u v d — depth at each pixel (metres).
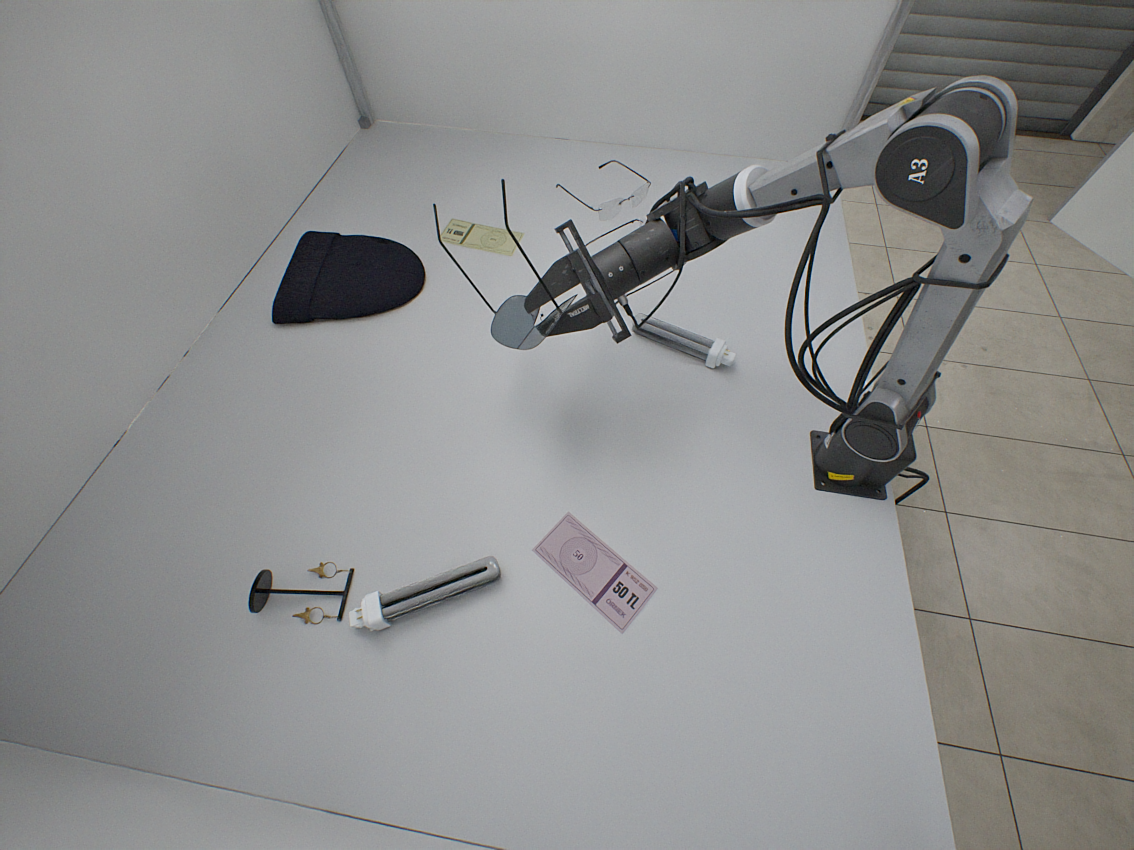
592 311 0.575
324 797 0.464
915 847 0.448
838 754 0.485
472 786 0.469
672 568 0.580
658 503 0.623
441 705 0.504
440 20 0.921
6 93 0.504
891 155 0.350
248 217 0.825
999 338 1.802
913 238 2.099
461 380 0.724
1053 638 1.262
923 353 0.448
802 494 0.631
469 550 0.590
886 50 0.836
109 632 0.539
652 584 0.569
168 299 0.707
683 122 1.002
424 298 0.812
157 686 0.511
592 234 0.902
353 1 0.918
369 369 0.733
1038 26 2.222
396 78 1.022
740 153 1.036
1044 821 1.066
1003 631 1.270
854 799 0.466
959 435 1.581
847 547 0.595
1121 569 1.357
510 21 0.904
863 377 0.482
